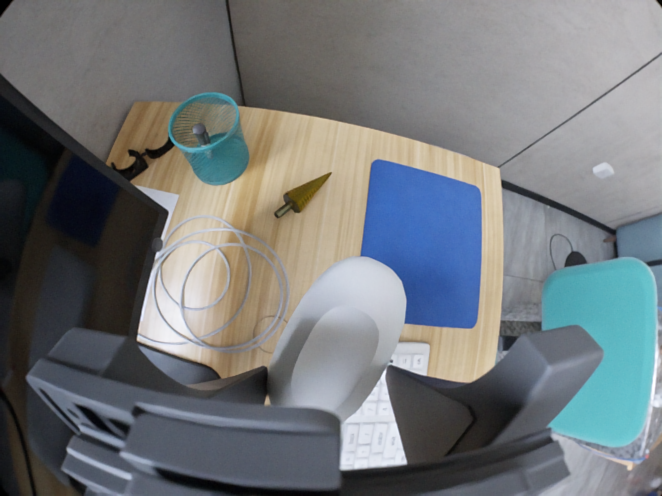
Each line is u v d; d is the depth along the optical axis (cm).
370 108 95.7
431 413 8.2
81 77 22.0
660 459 132.3
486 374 5.5
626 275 34.4
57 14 12.7
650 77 35.7
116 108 32.0
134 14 25.6
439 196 38.9
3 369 6.2
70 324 11.7
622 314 34.4
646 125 52.8
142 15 27.4
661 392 32.6
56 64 16.8
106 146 32.7
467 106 83.3
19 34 9.4
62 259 10.8
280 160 36.5
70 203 10.7
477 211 39.6
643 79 38.2
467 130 96.3
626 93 47.1
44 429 8.2
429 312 35.5
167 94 45.7
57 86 18.6
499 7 42.9
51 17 12.2
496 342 36.7
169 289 31.1
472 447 5.6
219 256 32.9
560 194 122.8
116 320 16.6
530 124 81.6
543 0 35.3
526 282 124.5
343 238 35.8
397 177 38.3
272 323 32.1
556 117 72.8
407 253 36.4
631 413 26.8
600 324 39.1
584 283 44.1
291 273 34.0
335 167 37.5
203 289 31.9
